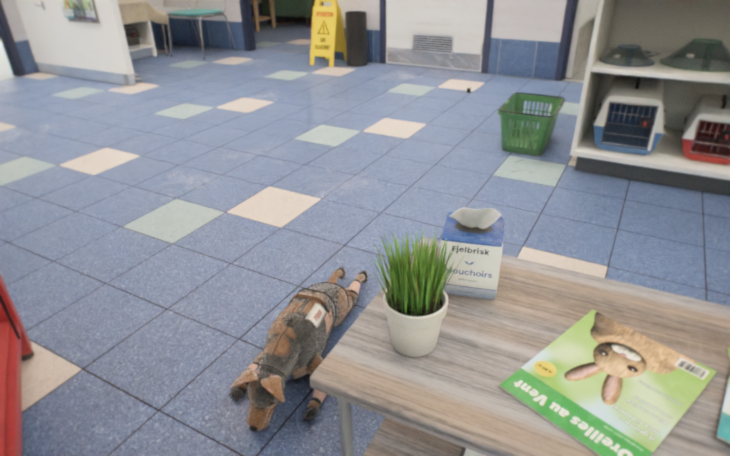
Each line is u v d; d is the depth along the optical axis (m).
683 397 0.763
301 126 3.312
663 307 0.958
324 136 3.133
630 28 2.695
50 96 4.122
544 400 0.764
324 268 1.864
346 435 0.900
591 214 2.192
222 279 1.813
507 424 0.733
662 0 2.576
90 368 1.437
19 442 1.084
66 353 1.491
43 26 4.588
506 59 4.400
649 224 2.107
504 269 1.079
